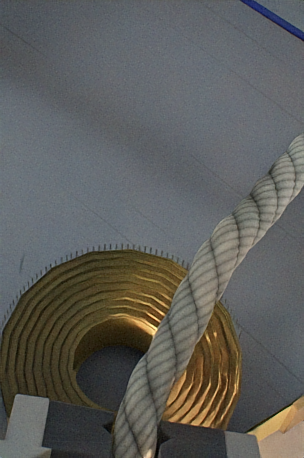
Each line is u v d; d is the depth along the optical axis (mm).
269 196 196
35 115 240
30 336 206
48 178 235
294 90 245
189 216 233
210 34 249
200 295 180
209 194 235
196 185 236
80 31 248
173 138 240
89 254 212
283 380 222
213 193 236
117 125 240
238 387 205
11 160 236
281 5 537
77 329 207
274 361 223
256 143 240
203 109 242
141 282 211
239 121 242
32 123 239
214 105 243
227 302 227
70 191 234
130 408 174
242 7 252
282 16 535
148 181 236
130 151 238
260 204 194
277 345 224
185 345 178
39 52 245
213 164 238
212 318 209
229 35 249
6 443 164
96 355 222
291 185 200
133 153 238
